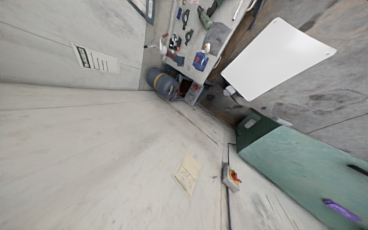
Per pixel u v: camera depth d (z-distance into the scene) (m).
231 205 0.508
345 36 1.059
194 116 1.267
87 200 0.333
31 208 0.308
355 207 0.678
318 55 0.599
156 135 0.658
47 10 0.517
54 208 0.313
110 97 0.769
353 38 1.049
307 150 0.676
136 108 0.804
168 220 0.369
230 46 1.264
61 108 0.538
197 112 1.456
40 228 0.293
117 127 0.569
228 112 1.704
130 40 0.756
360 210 0.675
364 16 1.022
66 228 0.298
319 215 0.762
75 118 0.518
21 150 0.381
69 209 0.316
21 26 0.507
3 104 0.479
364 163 0.610
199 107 1.733
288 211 0.722
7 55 0.526
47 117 0.482
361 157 1.208
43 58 0.568
